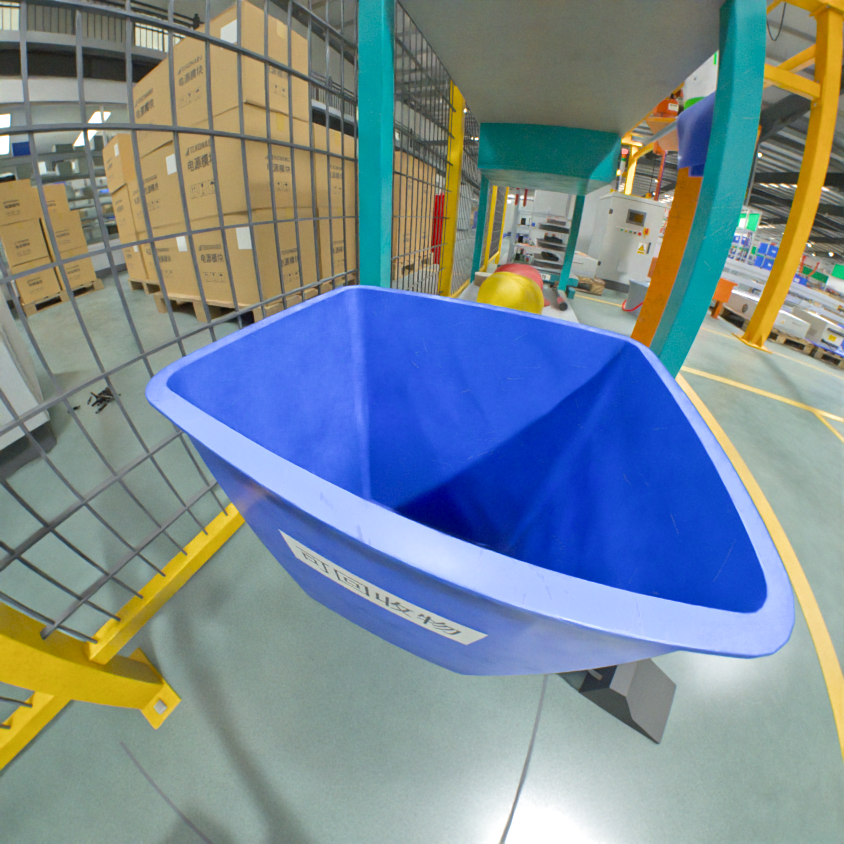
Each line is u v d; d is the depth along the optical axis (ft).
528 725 0.718
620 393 0.815
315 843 0.340
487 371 1.117
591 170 2.091
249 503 0.631
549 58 1.035
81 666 0.467
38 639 0.392
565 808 0.371
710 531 0.287
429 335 1.174
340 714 0.820
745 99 0.372
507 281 2.489
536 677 0.901
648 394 0.636
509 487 1.301
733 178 0.525
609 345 0.845
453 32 0.967
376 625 0.890
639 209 6.974
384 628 0.856
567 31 0.770
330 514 0.317
